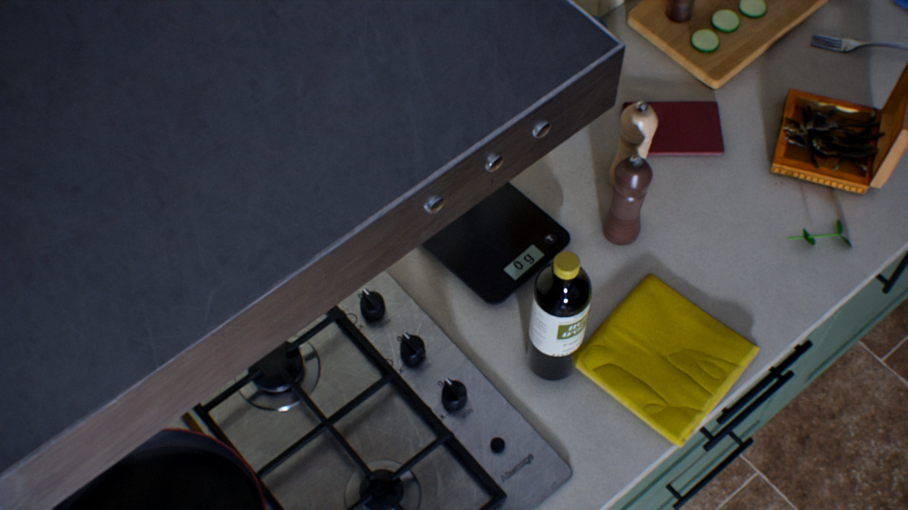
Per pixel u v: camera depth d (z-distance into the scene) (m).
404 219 0.858
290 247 0.806
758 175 1.745
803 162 1.753
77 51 0.752
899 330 2.624
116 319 0.761
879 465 2.464
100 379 0.757
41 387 0.743
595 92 0.930
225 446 1.433
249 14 0.795
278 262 0.803
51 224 0.746
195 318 0.781
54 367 0.746
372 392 1.533
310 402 1.513
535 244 1.666
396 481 1.474
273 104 0.801
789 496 2.431
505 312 1.631
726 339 1.596
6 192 0.735
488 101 0.864
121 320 0.762
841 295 1.642
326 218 0.816
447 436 1.489
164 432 1.444
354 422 1.543
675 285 1.651
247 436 1.534
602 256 1.676
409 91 0.840
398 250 0.888
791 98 1.783
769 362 1.592
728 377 1.566
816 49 1.867
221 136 0.788
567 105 0.911
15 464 0.737
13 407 0.737
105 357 0.758
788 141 1.738
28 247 0.740
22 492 0.760
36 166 0.742
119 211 0.762
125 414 0.780
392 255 0.887
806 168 1.717
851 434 2.499
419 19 0.843
